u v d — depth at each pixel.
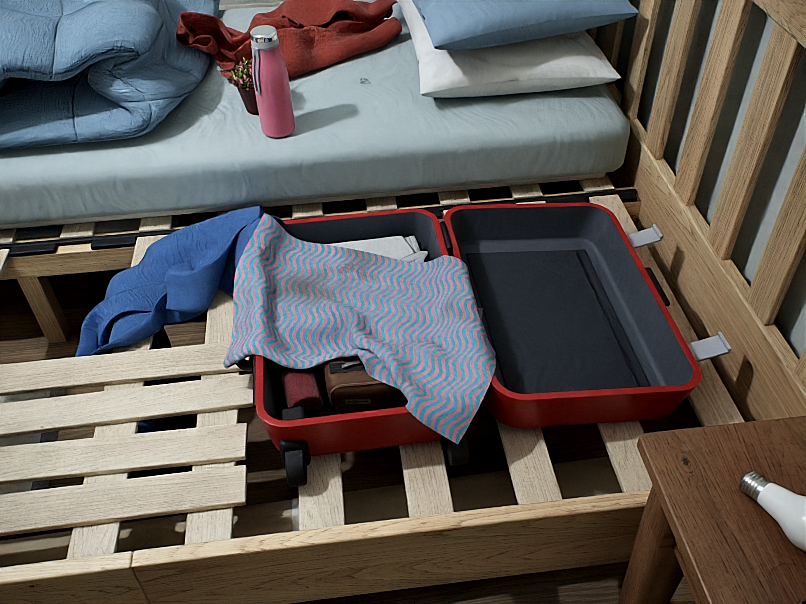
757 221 1.371
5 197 1.584
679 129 1.642
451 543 1.077
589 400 1.194
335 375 1.223
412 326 1.332
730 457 0.862
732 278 1.376
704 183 1.554
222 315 1.475
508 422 1.229
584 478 1.332
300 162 1.612
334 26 1.902
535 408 1.192
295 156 1.609
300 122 1.669
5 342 1.829
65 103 1.622
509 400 1.178
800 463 0.855
